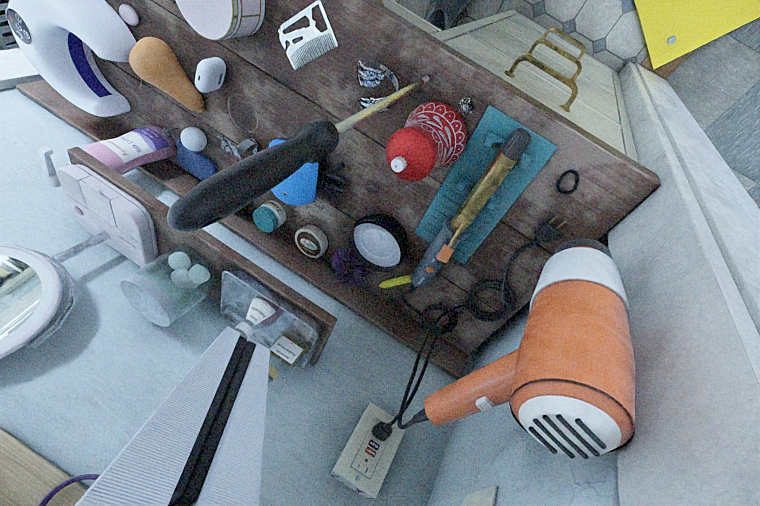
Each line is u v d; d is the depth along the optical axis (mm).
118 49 585
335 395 591
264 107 581
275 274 695
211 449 56
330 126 255
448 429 628
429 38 434
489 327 662
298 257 722
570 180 455
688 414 221
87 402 463
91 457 432
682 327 266
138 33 598
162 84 576
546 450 359
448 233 526
